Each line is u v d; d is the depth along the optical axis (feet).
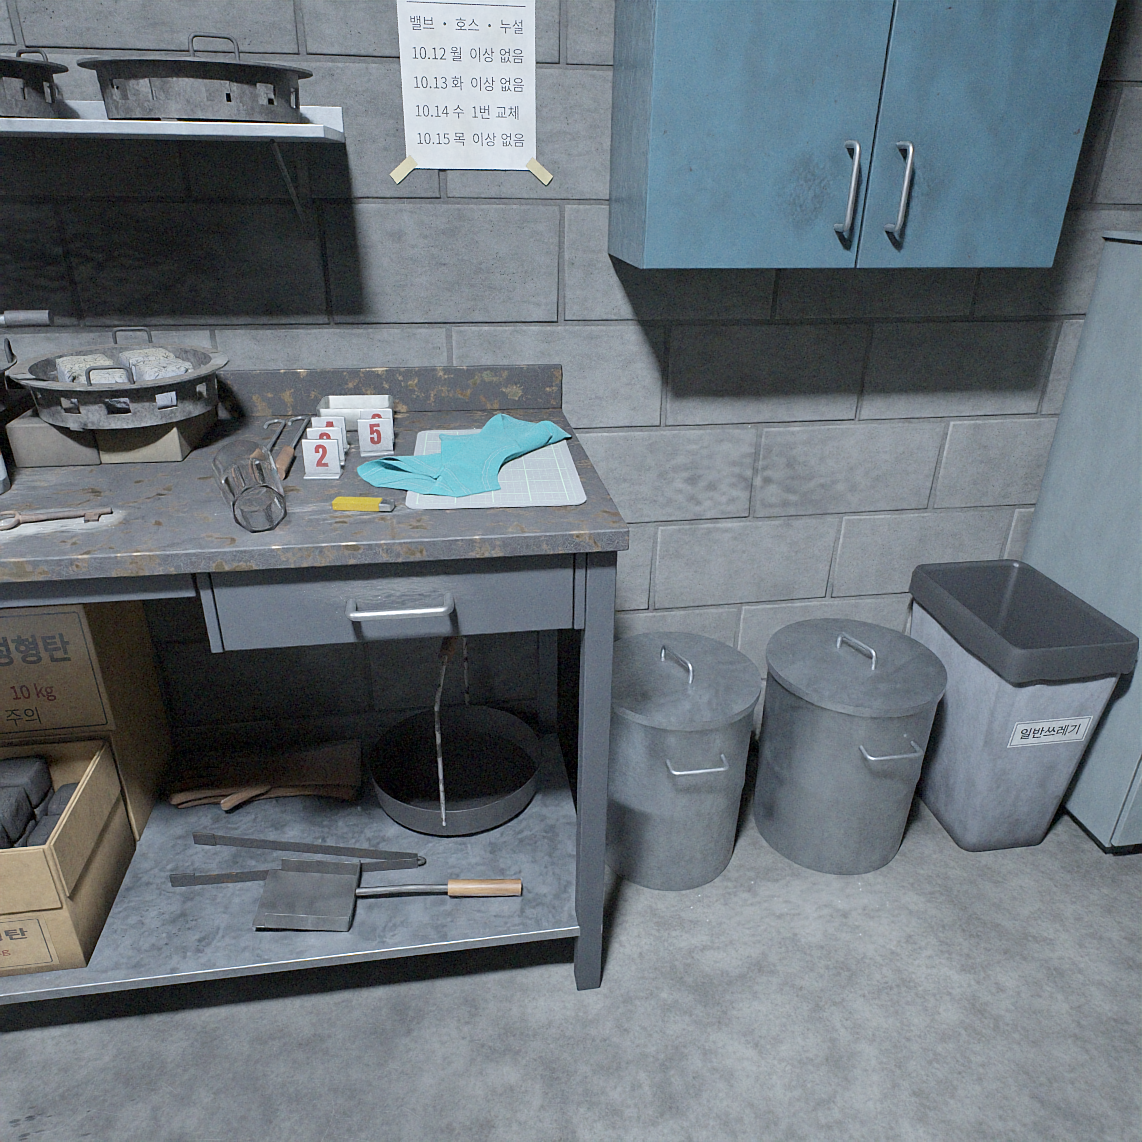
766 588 6.039
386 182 4.565
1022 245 4.324
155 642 5.502
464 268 4.809
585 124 4.597
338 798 5.395
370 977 4.784
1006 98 4.008
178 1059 4.333
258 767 5.468
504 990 4.720
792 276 5.118
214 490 3.825
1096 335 5.437
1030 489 6.030
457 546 3.397
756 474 5.658
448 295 4.857
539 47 4.407
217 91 4.152
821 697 5.001
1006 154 4.118
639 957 4.929
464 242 4.751
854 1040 4.477
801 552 5.958
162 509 3.609
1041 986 4.789
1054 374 5.672
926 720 5.118
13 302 4.533
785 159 3.971
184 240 4.531
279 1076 4.260
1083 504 5.627
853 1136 4.033
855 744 5.053
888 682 5.135
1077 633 5.489
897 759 4.937
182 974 4.219
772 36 3.744
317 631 3.529
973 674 5.351
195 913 4.557
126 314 4.640
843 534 5.945
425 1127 4.044
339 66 4.307
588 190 4.740
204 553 3.246
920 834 5.872
